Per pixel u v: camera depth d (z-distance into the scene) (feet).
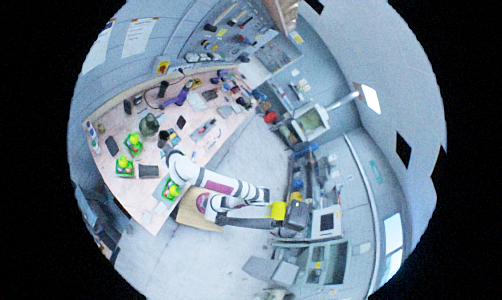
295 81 10.766
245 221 1.543
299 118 12.442
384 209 3.547
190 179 0.813
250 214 6.237
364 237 3.401
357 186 6.668
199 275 2.325
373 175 6.022
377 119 5.839
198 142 2.584
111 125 0.971
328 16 3.458
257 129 10.715
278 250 5.551
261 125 11.595
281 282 2.457
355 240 3.745
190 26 1.305
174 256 2.266
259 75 18.694
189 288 1.460
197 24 1.378
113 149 0.936
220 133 3.190
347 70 7.121
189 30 1.398
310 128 12.677
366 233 3.503
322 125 11.915
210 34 1.939
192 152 2.367
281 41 21.336
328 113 11.420
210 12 1.208
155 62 1.390
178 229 3.134
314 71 9.558
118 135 1.098
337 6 1.976
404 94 1.772
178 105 2.422
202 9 1.037
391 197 3.573
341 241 3.478
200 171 0.863
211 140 2.906
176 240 2.791
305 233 5.523
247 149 8.544
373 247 2.295
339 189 7.338
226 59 4.110
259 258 4.283
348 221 5.239
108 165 0.789
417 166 1.514
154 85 1.972
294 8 1.508
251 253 4.810
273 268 3.305
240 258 4.209
